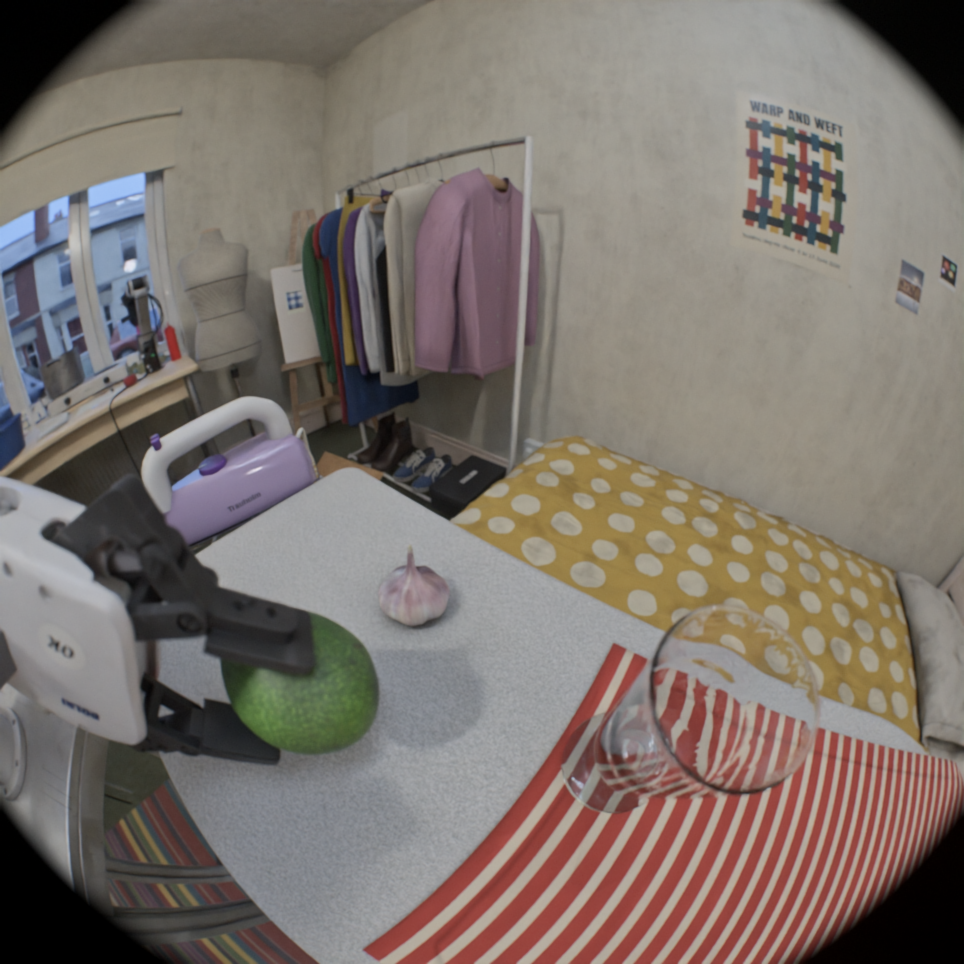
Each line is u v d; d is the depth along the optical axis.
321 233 0.973
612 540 0.811
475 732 0.188
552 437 1.537
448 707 0.203
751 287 0.764
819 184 0.431
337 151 1.377
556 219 1.034
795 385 0.803
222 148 0.957
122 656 0.057
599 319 1.147
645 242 0.903
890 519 0.667
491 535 0.792
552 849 0.116
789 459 0.910
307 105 1.141
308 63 0.900
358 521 0.362
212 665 0.199
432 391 1.879
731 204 0.662
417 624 0.246
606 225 0.946
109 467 1.131
